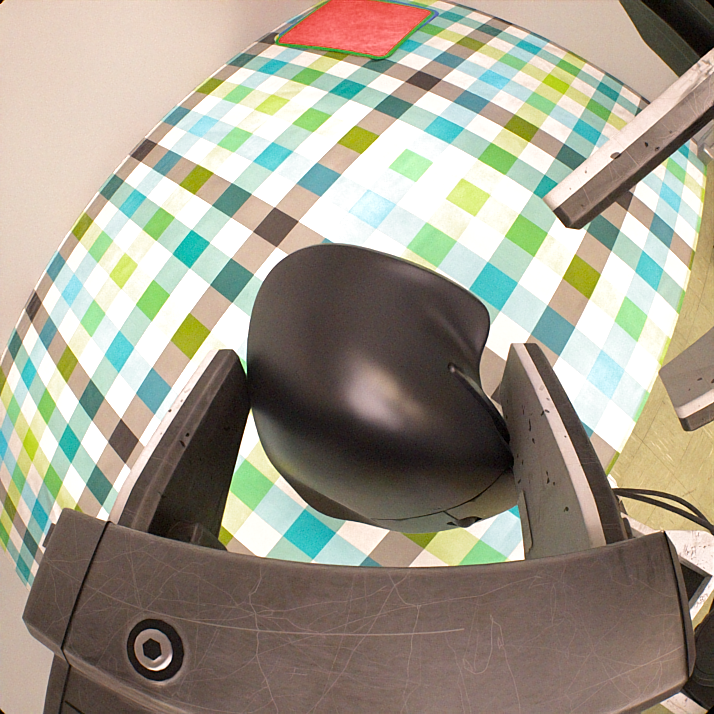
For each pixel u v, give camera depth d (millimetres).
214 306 391
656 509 886
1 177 280
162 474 61
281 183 410
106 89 340
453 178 387
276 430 90
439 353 85
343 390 73
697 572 203
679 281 335
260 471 355
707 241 1008
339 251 89
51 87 260
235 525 348
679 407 52
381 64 436
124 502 55
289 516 344
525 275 359
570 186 51
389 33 446
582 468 53
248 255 397
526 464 75
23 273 407
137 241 423
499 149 389
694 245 339
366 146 407
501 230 371
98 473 375
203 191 423
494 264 365
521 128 392
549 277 356
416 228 381
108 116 379
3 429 409
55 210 404
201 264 403
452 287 91
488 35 436
